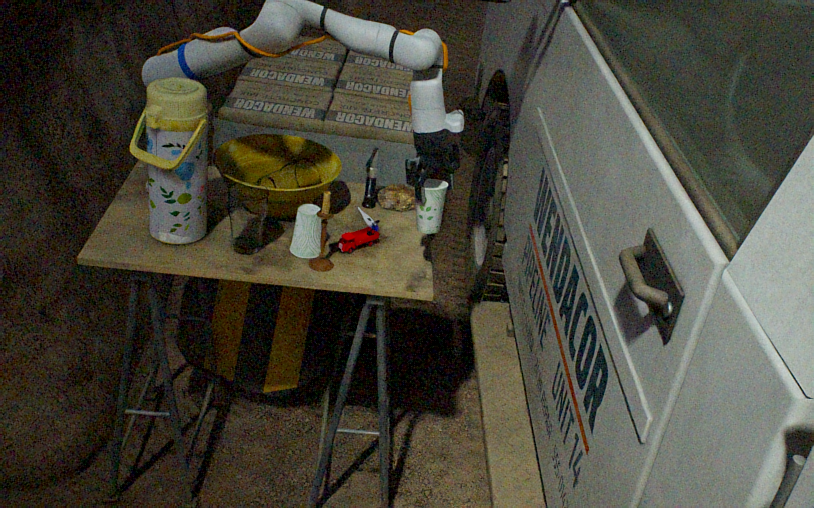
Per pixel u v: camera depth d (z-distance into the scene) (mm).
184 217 1967
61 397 2447
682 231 1231
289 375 2634
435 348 3125
